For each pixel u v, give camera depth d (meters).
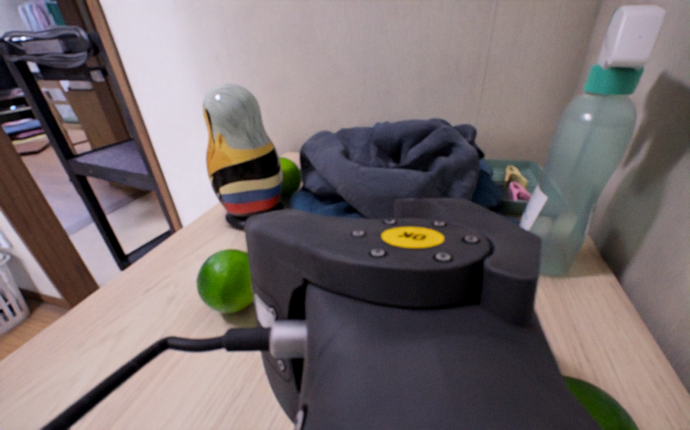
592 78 0.238
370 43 0.521
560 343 0.237
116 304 0.294
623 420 0.140
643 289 0.271
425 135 0.332
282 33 0.554
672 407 0.195
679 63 0.260
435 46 0.496
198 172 0.779
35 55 0.906
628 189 0.309
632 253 0.291
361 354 0.064
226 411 0.205
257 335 0.094
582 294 0.279
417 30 0.492
